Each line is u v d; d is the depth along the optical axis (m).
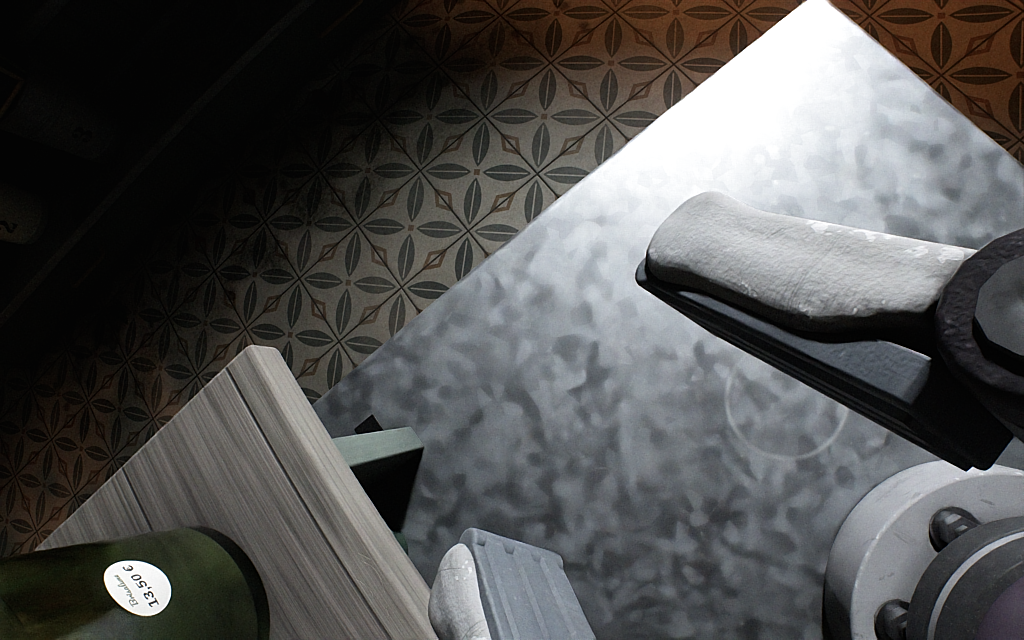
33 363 1.503
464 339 0.392
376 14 1.322
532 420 0.372
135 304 1.428
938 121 0.328
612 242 0.374
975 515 0.258
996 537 0.226
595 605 0.345
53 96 1.027
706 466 0.340
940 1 1.005
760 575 0.322
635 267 0.368
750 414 0.338
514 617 0.055
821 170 0.344
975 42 0.979
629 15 1.172
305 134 1.348
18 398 1.515
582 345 0.371
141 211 1.343
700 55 1.119
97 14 1.123
